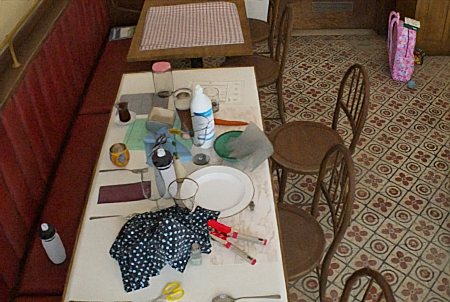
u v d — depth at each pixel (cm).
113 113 208.7
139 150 187.5
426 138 304.3
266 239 148.0
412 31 341.4
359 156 292.8
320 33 430.0
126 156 176.6
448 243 235.2
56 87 235.3
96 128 249.4
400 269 225.0
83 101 272.7
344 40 417.9
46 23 228.9
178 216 147.1
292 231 189.3
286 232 189.0
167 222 133.4
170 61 397.4
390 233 243.4
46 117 219.6
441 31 373.5
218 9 291.2
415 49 377.7
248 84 222.6
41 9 236.6
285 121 298.8
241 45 254.4
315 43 414.2
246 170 175.6
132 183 172.2
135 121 202.7
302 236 187.0
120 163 176.5
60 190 213.4
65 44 251.4
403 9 386.9
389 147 298.5
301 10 421.8
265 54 400.3
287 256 179.7
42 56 214.3
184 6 292.8
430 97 342.5
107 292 136.2
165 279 139.5
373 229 246.3
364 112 199.4
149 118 190.6
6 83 182.9
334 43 413.5
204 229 151.3
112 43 329.1
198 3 294.2
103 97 273.0
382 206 258.9
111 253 145.3
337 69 377.2
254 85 221.8
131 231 142.7
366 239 241.3
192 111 175.6
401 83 358.7
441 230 242.4
